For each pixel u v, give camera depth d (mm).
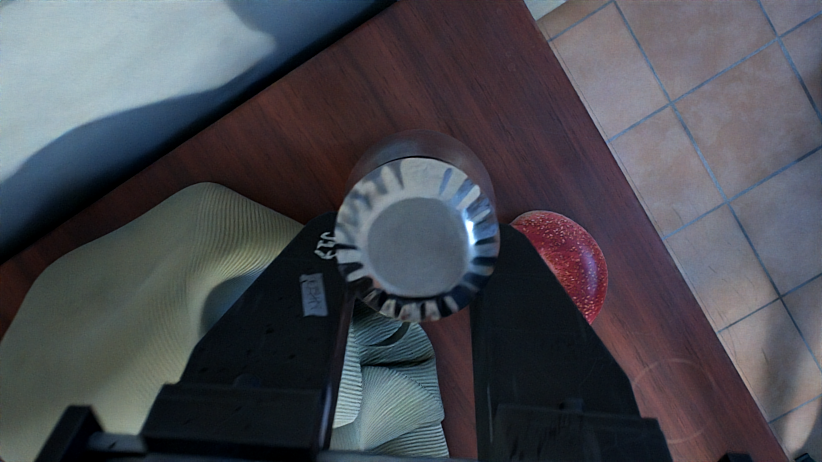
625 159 1162
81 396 269
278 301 143
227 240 308
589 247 364
